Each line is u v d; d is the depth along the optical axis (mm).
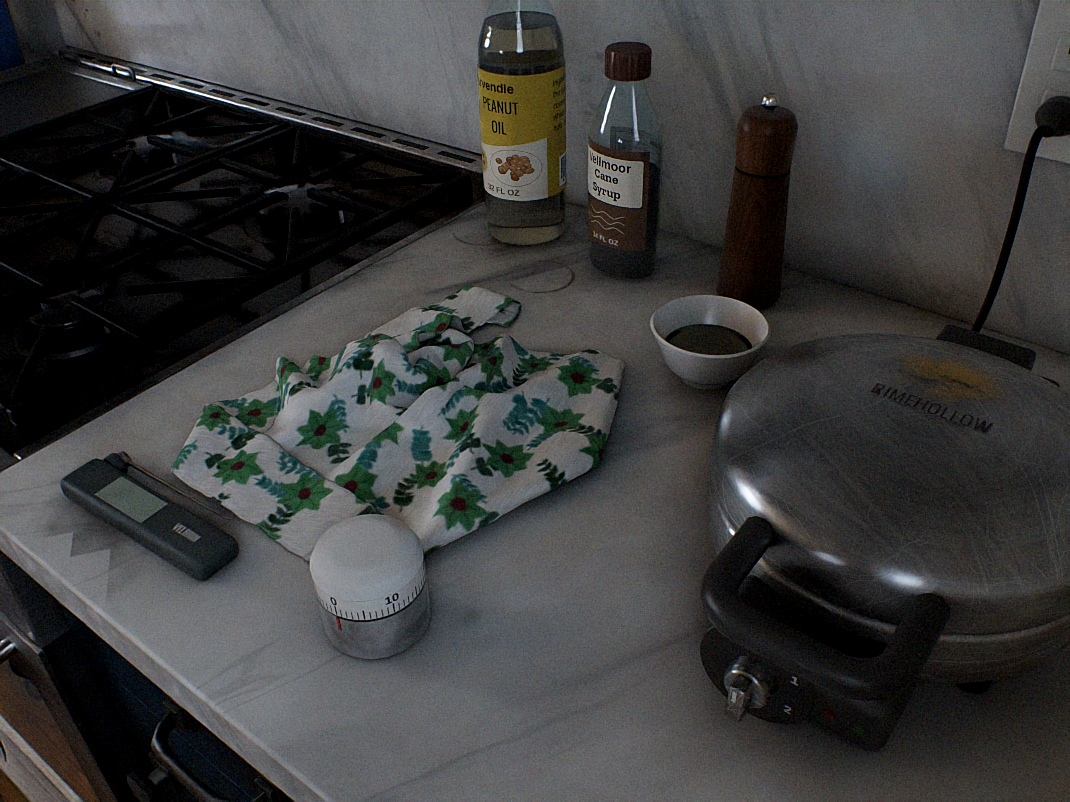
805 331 788
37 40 1539
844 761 467
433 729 490
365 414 686
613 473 650
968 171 734
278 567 586
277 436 670
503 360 730
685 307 748
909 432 494
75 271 943
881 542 450
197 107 1242
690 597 558
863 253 825
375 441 657
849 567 451
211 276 925
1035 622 447
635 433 684
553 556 588
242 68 1236
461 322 784
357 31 1072
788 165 749
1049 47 649
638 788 460
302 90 1183
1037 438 488
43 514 630
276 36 1162
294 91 1193
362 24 1062
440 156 1051
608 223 836
